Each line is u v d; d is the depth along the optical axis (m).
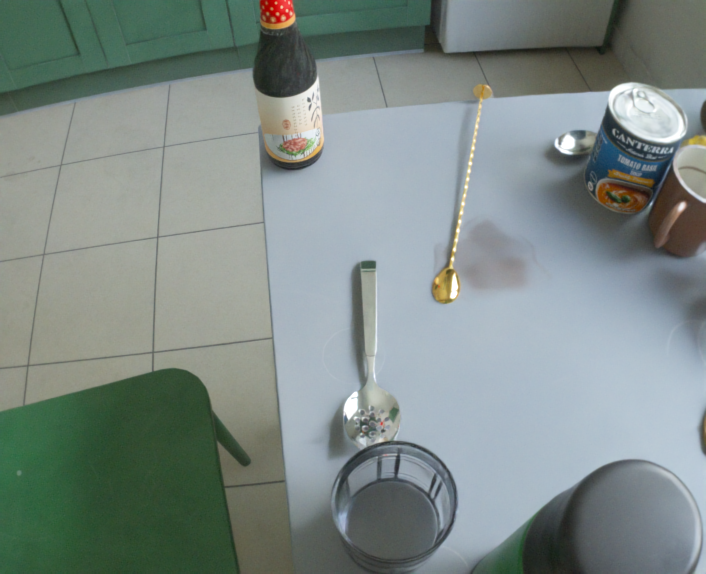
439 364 0.565
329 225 0.657
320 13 1.740
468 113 0.742
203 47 1.775
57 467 0.814
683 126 0.570
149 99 1.909
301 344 0.584
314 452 0.526
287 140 0.657
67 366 1.406
